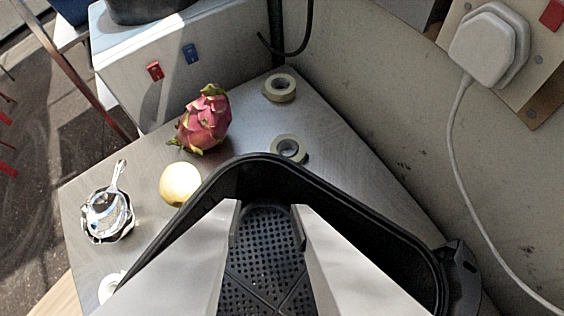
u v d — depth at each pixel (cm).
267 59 55.5
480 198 25.7
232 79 54.6
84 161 145.1
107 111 80.2
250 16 44.5
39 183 139.5
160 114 50.5
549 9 9.1
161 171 40.6
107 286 30.5
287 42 49.1
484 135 21.9
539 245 19.7
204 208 29.4
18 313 99.3
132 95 43.3
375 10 26.3
